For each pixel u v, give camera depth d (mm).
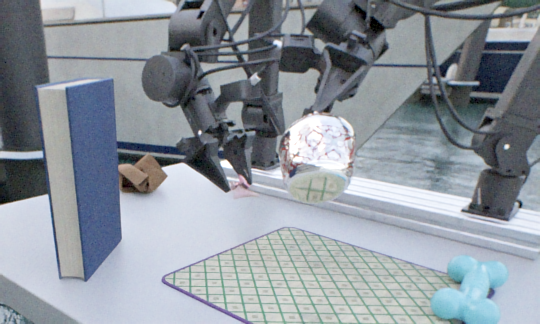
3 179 4438
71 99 513
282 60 687
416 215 785
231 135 762
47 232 776
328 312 548
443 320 535
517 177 704
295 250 711
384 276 635
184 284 609
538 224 712
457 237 754
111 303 568
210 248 722
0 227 796
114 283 615
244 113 952
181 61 683
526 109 661
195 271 643
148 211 876
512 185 709
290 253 701
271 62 633
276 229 797
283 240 747
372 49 662
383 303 569
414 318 538
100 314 545
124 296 584
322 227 808
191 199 945
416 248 729
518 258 699
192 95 717
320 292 592
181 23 690
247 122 961
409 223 798
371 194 849
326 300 574
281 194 952
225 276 630
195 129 732
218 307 557
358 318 537
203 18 673
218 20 703
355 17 659
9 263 668
